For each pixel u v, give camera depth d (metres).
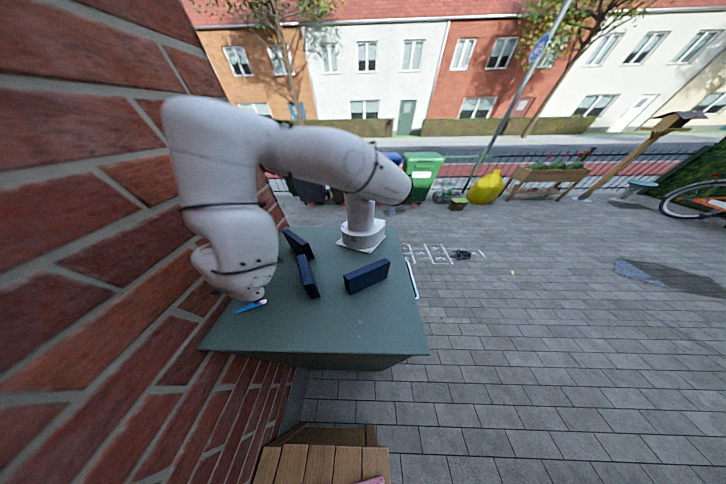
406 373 1.020
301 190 2.652
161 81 0.270
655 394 0.927
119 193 0.226
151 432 0.261
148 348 0.258
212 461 0.367
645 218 2.409
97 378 0.209
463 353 1.099
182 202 0.204
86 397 0.201
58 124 0.181
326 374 1.022
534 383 0.973
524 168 2.600
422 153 2.353
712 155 2.430
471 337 1.177
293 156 0.203
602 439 0.804
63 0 0.184
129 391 0.237
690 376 0.986
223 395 0.394
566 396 0.926
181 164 0.179
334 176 0.205
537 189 2.793
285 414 0.710
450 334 1.195
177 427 0.298
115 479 0.223
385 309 0.388
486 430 0.832
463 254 1.785
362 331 0.350
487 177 2.587
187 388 0.317
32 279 0.166
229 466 0.414
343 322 0.365
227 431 0.407
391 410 0.894
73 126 0.190
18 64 0.159
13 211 0.158
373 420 0.866
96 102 0.206
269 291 0.433
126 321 0.233
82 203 0.196
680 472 0.727
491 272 1.649
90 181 0.202
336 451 0.532
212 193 0.196
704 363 1.035
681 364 1.033
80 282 0.195
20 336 0.160
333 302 0.405
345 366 0.706
